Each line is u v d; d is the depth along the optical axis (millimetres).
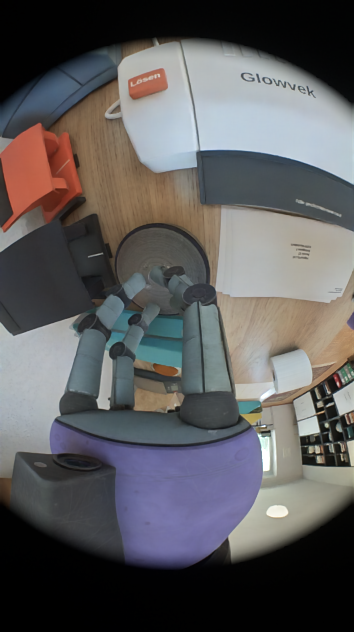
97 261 167
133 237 125
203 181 77
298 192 62
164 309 178
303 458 1022
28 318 110
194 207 119
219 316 59
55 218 122
